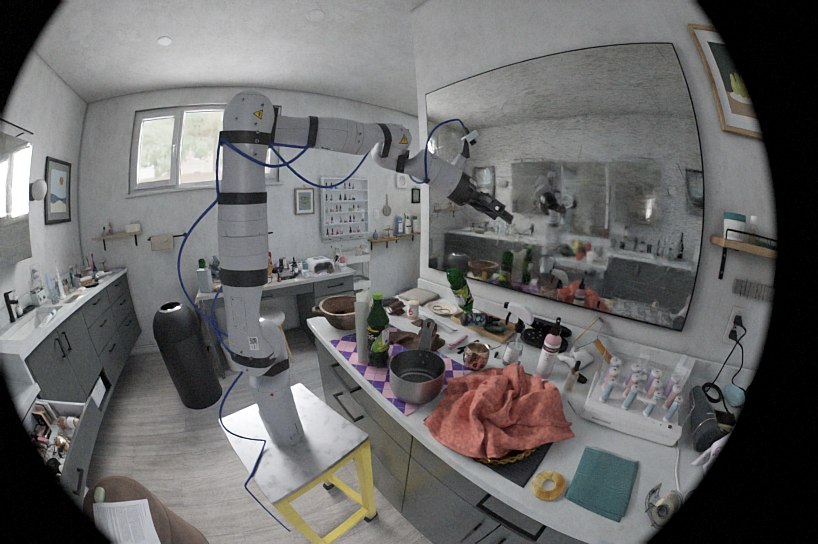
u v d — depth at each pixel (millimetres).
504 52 700
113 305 1061
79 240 1003
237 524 431
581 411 345
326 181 2524
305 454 407
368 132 450
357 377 616
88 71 500
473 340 768
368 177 2833
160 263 1621
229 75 1561
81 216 1009
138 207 1430
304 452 413
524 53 633
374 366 657
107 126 1045
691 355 225
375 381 589
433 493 410
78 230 988
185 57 1069
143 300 1515
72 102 557
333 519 588
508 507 226
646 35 206
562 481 194
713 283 190
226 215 323
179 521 234
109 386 695
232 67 1450
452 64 927
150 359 1452
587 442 255
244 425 460
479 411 400
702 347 191
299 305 2432
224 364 1706
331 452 422
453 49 898
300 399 601
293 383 1616
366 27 1233
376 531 533
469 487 314
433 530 410
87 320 668
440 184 516
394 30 1271
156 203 1543
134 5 339
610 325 522
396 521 587
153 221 1544
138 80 1021
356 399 712
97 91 773
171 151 1568
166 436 777
